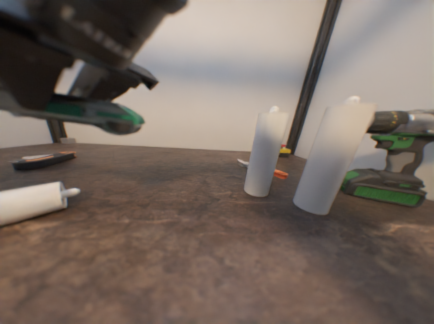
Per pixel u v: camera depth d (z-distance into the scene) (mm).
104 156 452
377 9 378
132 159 434
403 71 315
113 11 75
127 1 74
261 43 562
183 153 572
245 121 667
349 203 233
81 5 71
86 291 93
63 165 342
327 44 534
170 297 92
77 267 108
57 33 78
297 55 578
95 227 149
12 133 512
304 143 624
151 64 580
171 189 247
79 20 75
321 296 98
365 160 376
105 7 73
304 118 629
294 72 599
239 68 590
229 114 655
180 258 120
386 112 221
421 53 290
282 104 644
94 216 166
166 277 104
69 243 128
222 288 99
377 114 222
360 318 87
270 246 137
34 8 72
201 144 703
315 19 538
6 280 97
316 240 148
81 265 109
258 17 533
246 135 691
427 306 95
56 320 79
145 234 144
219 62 582
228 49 566
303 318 86
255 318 84
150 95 620
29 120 557
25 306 84
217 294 95
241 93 624
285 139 702
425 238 161
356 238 155
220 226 161
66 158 377
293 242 144
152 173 321
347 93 443
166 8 82
